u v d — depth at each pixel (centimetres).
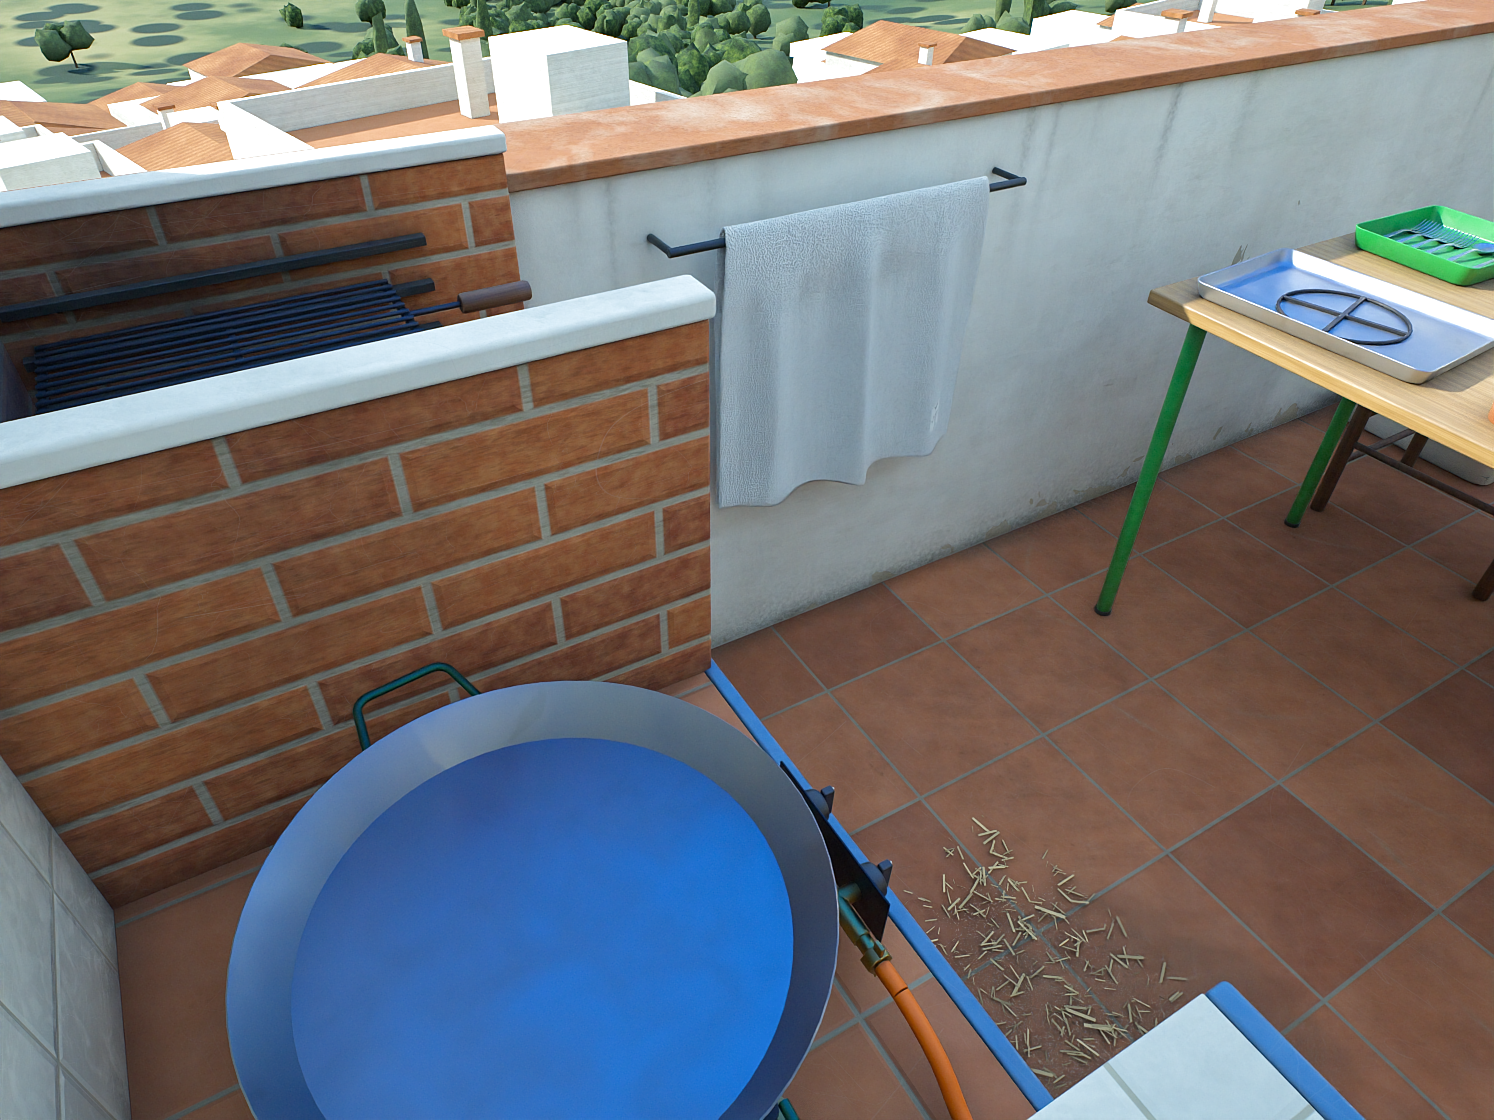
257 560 76.0
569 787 81.1
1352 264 179.0
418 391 75.0
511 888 73.7
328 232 115.9
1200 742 184.8
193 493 70.5
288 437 71.7
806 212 145.1
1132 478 251.5
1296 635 208.4
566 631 97.5
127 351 105.6
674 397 87.9
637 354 83.3
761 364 154.3
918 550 221.0
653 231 142.1
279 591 78.5
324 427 72.7
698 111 149.8
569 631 97.7
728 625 201.5
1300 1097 50.2
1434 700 194.0
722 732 81.6
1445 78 222.4
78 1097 66.3
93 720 76.5
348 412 73.0
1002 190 172.4
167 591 73.7
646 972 69.0
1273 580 222.7
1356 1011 144.6
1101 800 174.1
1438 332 156.2
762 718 188.2
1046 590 219.0
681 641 107.3
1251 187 208.4
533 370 79.0
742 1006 67.3
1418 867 164.0
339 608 82.3
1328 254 182.6
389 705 91.1
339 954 69.3
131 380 114.0
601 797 80.4
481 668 94.4
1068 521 239.4
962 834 168.1
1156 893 159.6
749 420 160.6
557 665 99.5
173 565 72.8
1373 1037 141.6
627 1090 62.8
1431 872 163.3
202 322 111.4
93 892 84.3
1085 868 163.1
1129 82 171.3
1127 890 160.0
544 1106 61.9
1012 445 216.8
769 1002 67.6
